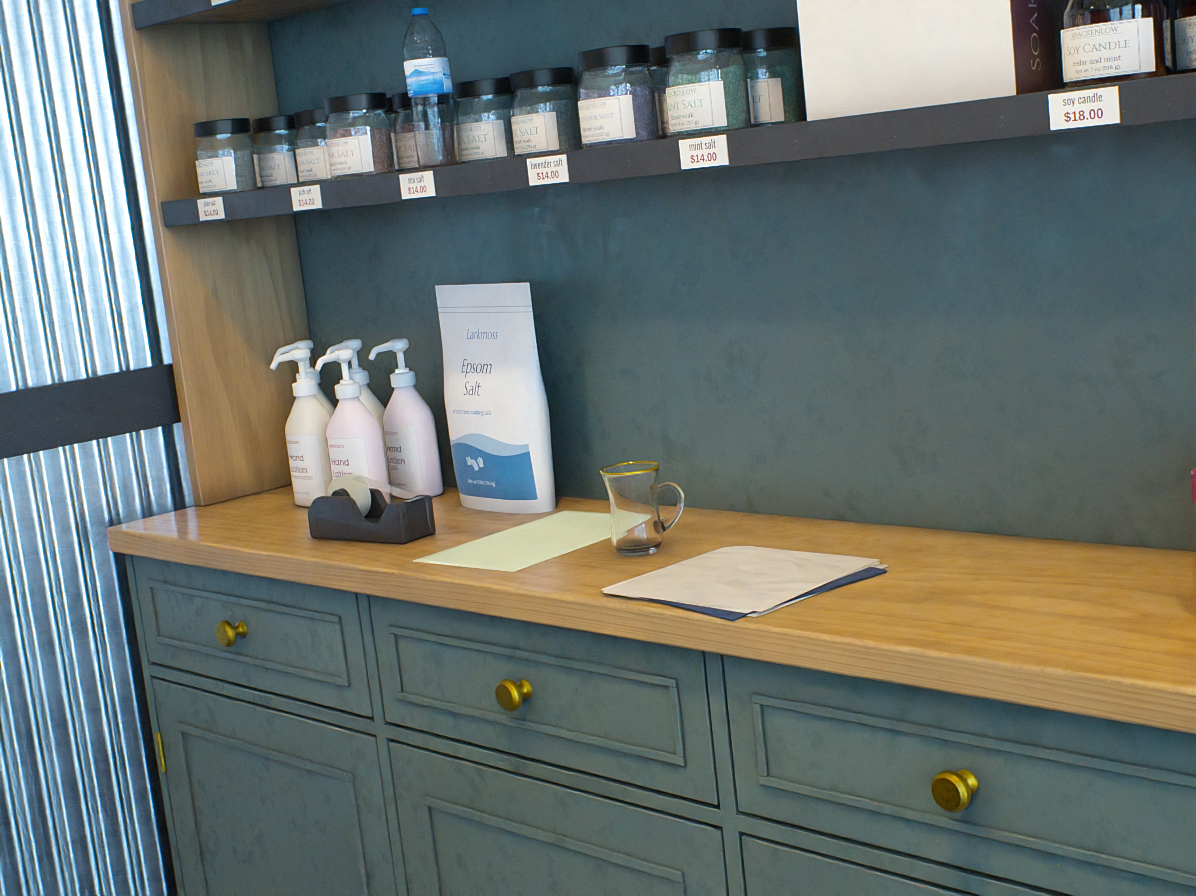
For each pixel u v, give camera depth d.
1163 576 1.386
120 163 2.190
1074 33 1.242
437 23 2.023
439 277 2.111
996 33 1.316
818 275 1.689
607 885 1.605
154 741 2.206
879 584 1.459
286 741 1.971
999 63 1.319
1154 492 1.473
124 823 2.228
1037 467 1.552
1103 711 1.160
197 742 2.123
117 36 2.197
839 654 1.319
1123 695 1.147
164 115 2.161
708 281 1.794
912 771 1.315
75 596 2.176
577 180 1.618
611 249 1.888
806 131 1.415
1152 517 1.479
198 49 2.193
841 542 1.629
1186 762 1.145
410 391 2.102
